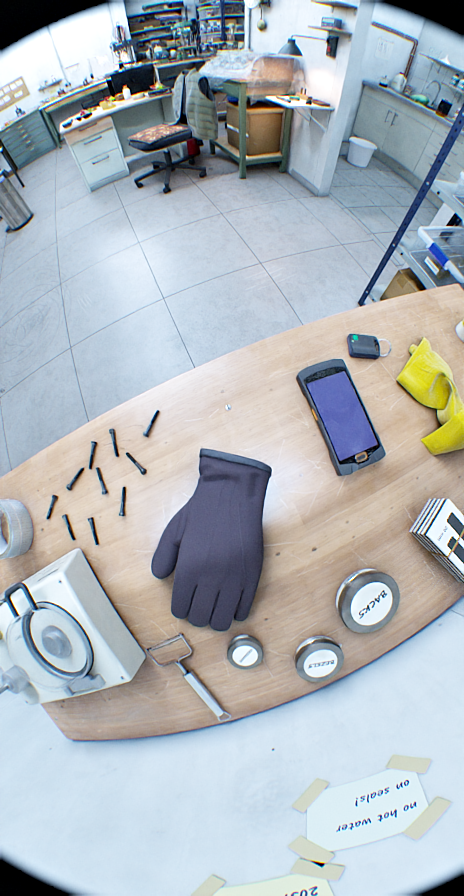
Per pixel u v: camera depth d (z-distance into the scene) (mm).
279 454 373
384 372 391
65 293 1402
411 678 258
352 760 174
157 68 824
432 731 158
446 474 369
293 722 279
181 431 377
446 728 150
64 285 1413
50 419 1284
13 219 1415
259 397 383
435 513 326
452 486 367
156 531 358
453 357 398
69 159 1782
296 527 360
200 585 312
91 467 366
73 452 372
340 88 595
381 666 316
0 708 402
